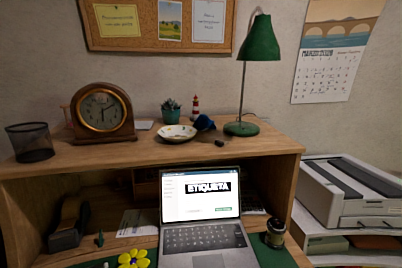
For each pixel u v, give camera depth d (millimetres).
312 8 1073
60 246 779
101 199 1034
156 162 678
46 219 814
